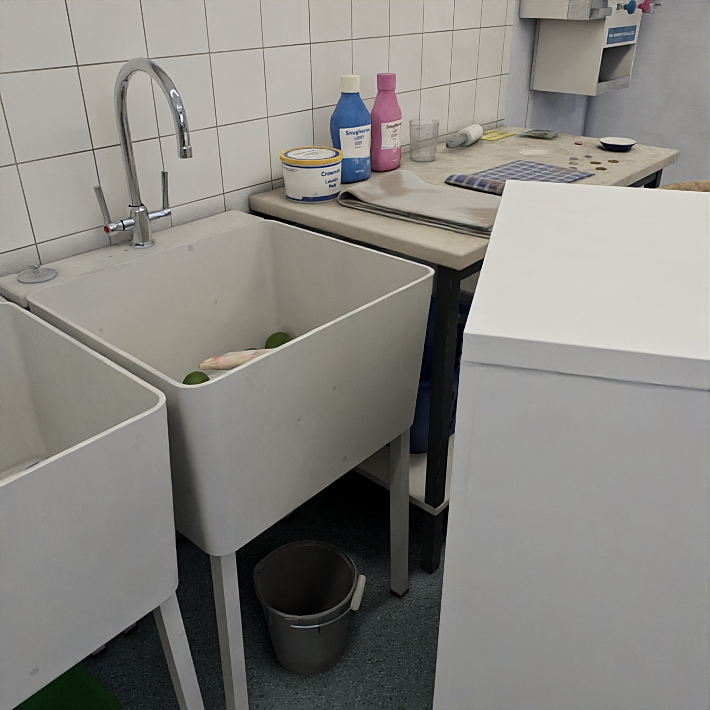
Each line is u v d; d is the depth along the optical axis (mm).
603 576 803
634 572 788
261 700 1436
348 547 1823
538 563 819
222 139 1524
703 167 2658
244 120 1553
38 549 799
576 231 967
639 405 687
